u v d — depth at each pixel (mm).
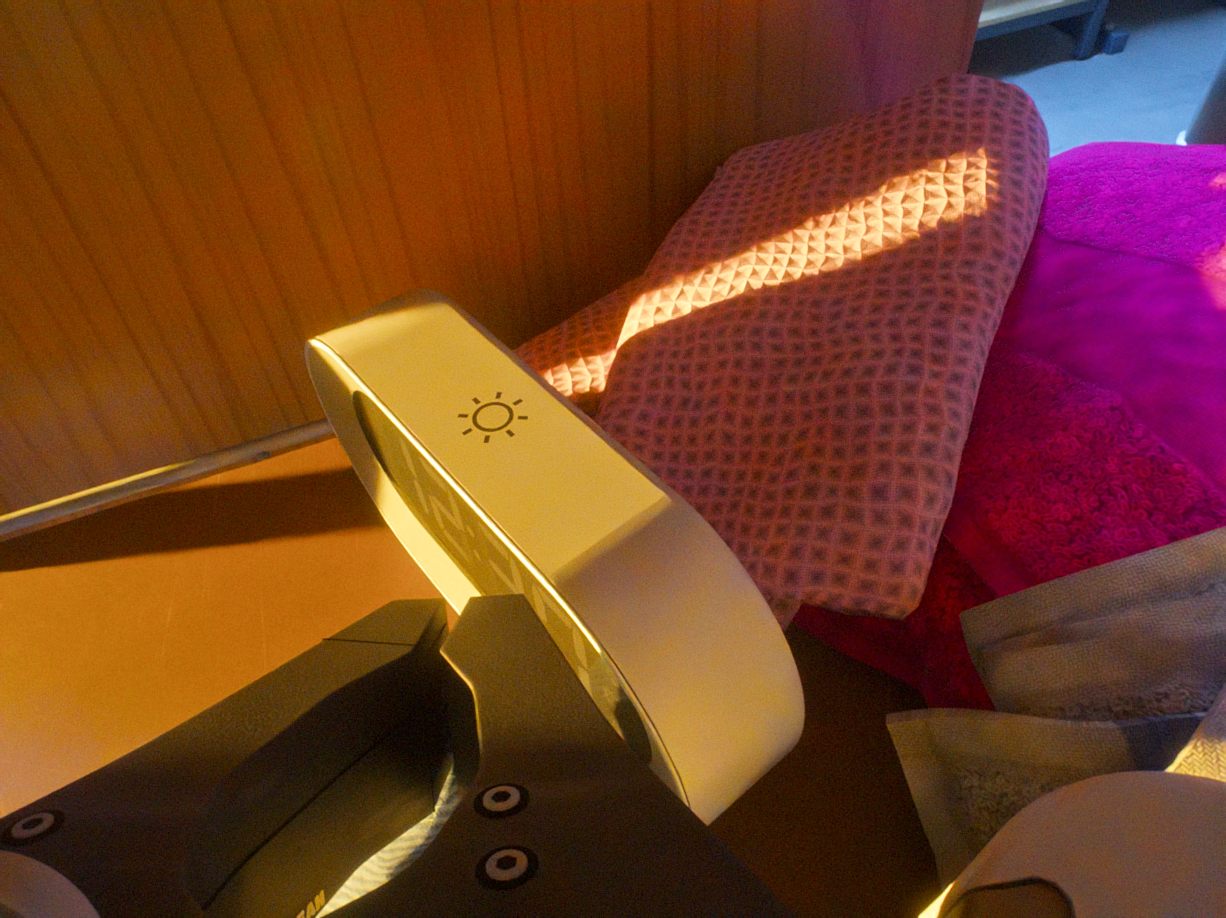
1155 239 237
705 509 233
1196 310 209
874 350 224
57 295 278
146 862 80
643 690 151
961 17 330
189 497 286
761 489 225
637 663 151
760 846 202
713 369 249
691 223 288
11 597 264
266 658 244
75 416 310
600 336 297
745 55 308
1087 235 256
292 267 301
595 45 286
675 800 82
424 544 251
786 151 299
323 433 312
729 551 163
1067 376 213
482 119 289
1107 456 195
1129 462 192
